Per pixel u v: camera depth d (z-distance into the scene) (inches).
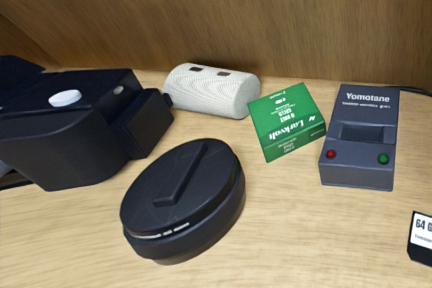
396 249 10.21
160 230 9.00
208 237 9.91
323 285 9.61
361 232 10.55
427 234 10.44
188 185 9.63
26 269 10.83
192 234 9.40
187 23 14.55
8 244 11.34
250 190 11.60
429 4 12.82
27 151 10.52
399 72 15.04
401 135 13.29
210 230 9.72
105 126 11.18
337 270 9.84
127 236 9.40
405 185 11.69
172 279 10.01
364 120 12.21
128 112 11.66
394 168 11.59
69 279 10.46
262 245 10.35
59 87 11.32
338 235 10.49
